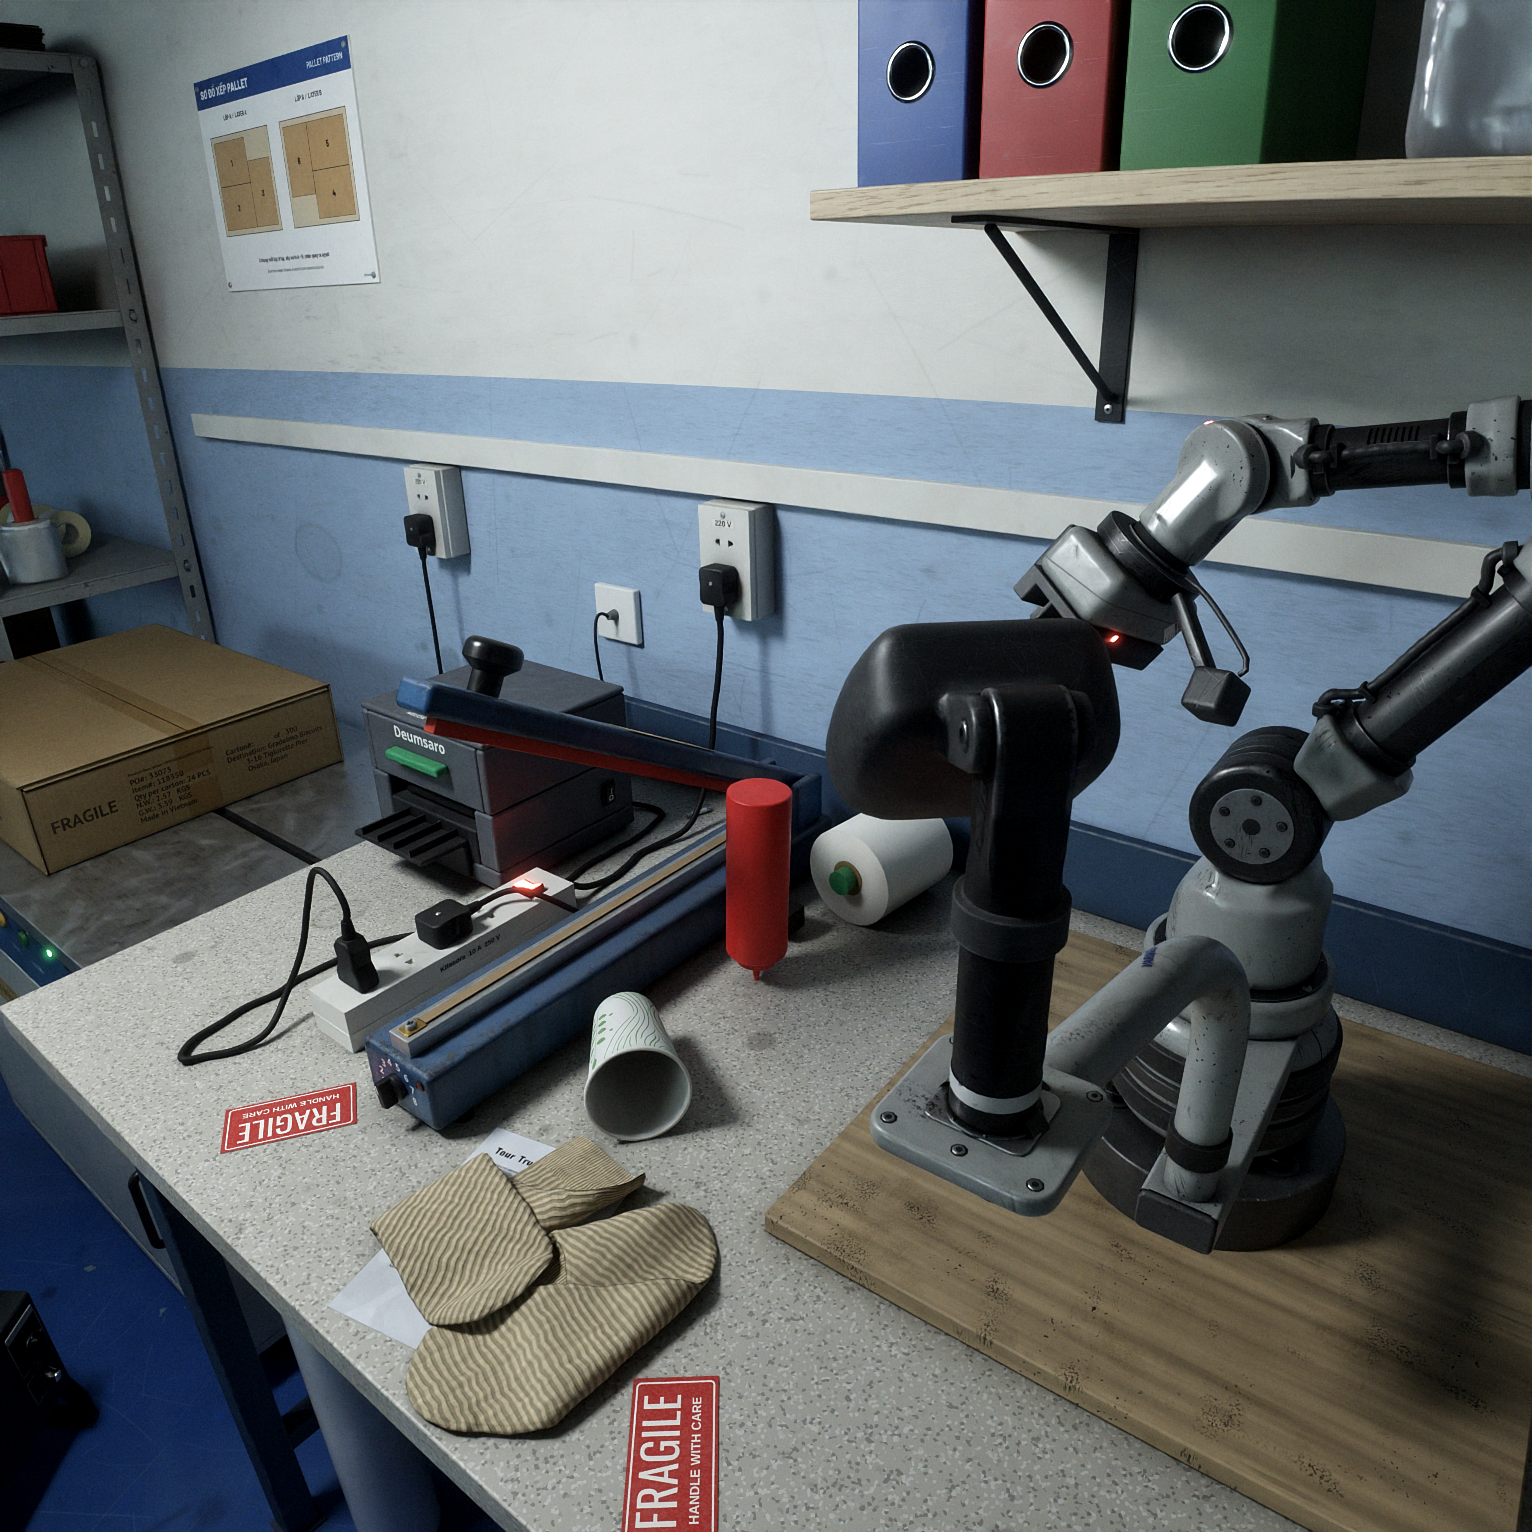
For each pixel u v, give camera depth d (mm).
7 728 1426
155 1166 779
